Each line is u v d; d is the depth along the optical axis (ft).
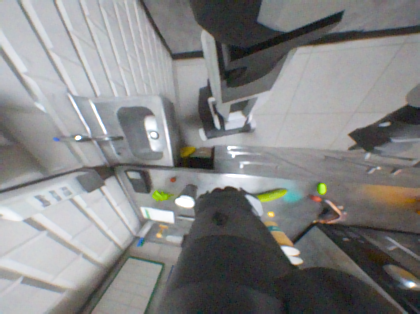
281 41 0.364
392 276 0.775
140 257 1.621
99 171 1.220
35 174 0.780
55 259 0.916
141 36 1.710
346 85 2.571
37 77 0.764
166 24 1.812
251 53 0.390
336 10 0.193
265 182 1.113
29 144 0.748
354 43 2.229
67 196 0.805
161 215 1.802
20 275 0.754
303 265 1.381
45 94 0.799
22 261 0.753
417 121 0.553
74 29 0.929
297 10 0.173
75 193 0.851
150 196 1.584
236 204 0.410
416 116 0.546
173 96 3.116
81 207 1.083
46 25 0.780
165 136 1.111
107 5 1.177
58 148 0.886
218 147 3.081
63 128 0.910
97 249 1.262
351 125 2.964
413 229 1.118
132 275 1.383
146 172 1.327
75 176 0.871
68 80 0.919
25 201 0.625
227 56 0.408
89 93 1.071
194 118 3.557
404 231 1.151
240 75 0.592
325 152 2.414
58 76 0.857
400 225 1.119
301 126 3.173
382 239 1.048
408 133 0.611
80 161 1.045
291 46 0.405
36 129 0.770
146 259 1.557
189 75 2.970
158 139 1.573
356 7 1.552
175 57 2.817
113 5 1.249
